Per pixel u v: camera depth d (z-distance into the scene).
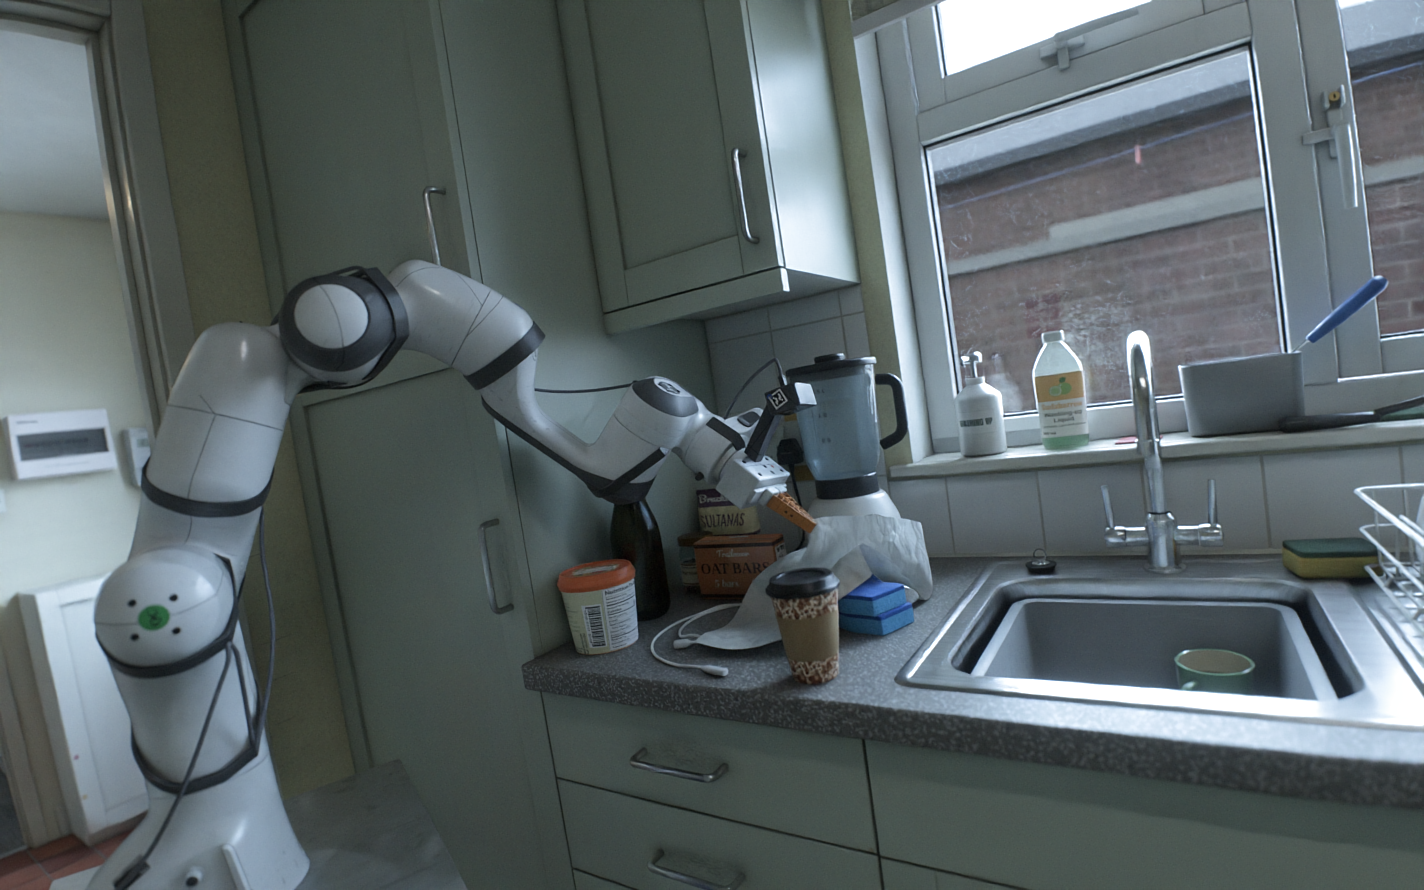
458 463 1.053
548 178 1.112
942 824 0.694
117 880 0.646
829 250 1.152
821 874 0.781
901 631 0.893
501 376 0.841
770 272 1.008
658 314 1.126
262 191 1.258
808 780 0.774
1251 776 0.522
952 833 0.689
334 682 1.334
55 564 2.589
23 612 2.467
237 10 1.233
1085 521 1.106
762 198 0.999
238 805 0.699
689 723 0.858
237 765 0.694
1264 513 0.976
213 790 0.685
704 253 1.064
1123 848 0.603
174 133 1.187
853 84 1.223
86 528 2.678
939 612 0.944
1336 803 0.515
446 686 1.148
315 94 1.141
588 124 1.155
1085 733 0.585
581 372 1.137
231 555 0.756
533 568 1.017
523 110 1.080
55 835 2.498
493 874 1.148
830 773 0.758
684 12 1.038
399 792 0.912
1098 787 0.609
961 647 0.822
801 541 1.345
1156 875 0.591
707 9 1.007
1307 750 0.506
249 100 1.245
